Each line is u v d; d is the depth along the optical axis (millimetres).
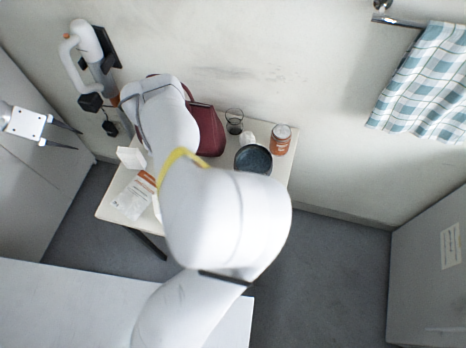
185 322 338
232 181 260
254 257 270
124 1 812
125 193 957
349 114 971
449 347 962
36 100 1304
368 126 888
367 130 1014
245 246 255
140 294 841
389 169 1176
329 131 1071
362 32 717
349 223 1697
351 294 1532
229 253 250
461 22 638
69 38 844
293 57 833
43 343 787
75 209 1737
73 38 852
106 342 789
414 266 1296
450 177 1119
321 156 1221
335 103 945
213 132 909
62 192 1611
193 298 340
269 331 1459
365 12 673
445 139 849
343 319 1481
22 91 1226
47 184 1482
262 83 951
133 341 379
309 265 1597
